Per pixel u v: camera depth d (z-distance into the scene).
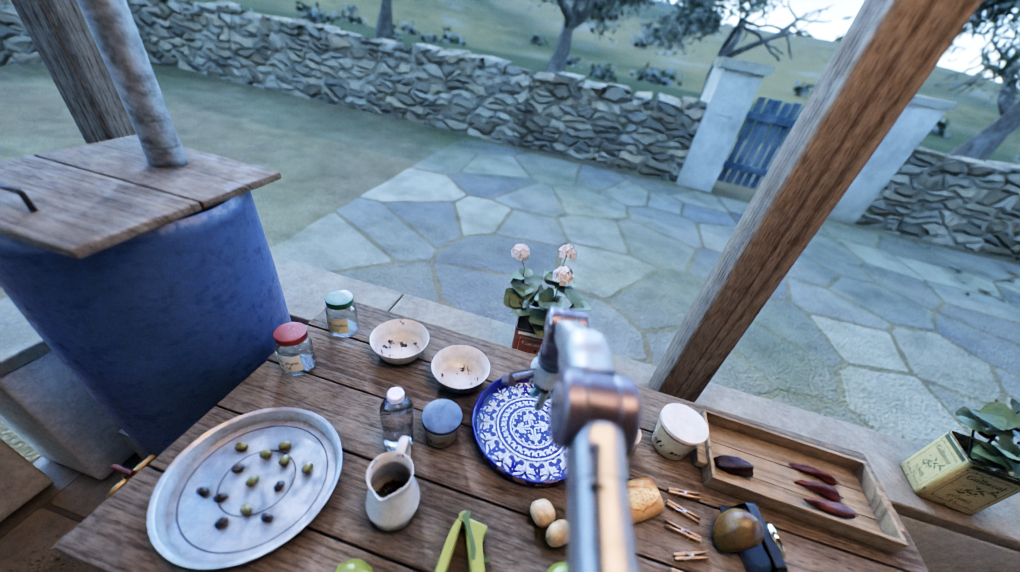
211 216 0.772
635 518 0.758
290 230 2.930
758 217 0.841
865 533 0.792
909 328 3.142
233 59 6.184
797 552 0.775
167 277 0.745
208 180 0.832
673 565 0.722
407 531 0.700
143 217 0.680
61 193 0.703
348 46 5.607
